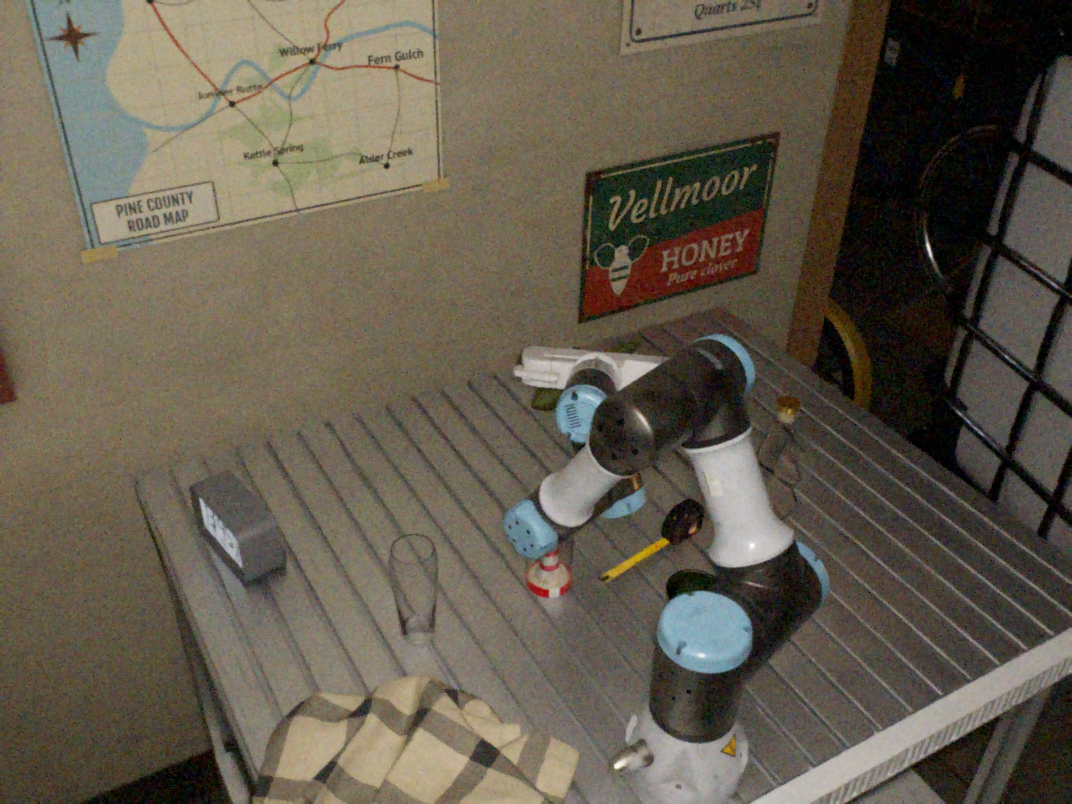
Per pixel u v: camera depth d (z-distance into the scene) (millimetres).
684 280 1917
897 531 1423
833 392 1689
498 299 1727
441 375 1751
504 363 1807
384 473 1500
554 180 1659
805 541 1403
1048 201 2150
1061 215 2122
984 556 1386
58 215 1309
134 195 1340
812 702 1187
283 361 1583
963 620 1293
